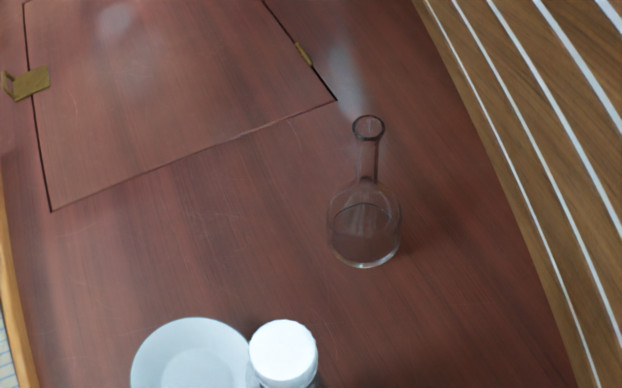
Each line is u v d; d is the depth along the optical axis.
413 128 0.635
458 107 0.652
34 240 0.567
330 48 0.720
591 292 0.419
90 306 0.520
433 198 0.579
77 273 0.542
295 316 0.510
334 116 0.650
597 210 0.397
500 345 0.482
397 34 0.733
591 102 0.382
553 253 0.483
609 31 0.338
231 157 0.621
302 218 0.572
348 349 0.489
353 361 0.483
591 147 0.393
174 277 0.537
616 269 0.378
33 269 0.545
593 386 0.423
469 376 0.468
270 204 0.583
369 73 0.690
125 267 0.545
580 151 0.418
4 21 0.818
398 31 0.737
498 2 0.505
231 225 0.570
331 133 0.635
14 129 0.667
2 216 0.566
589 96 0.383
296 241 0.556
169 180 0.606
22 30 0.796
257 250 0.552
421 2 0.736
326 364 0.482
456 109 0.650
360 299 0.517
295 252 0.549
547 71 0.440
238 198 0.589
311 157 0.616
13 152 0.643
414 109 0.652
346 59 0.706
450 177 0.594
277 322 0.287
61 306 0.520
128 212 0.584
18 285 0.534
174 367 0.475
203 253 0.552
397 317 0.505
